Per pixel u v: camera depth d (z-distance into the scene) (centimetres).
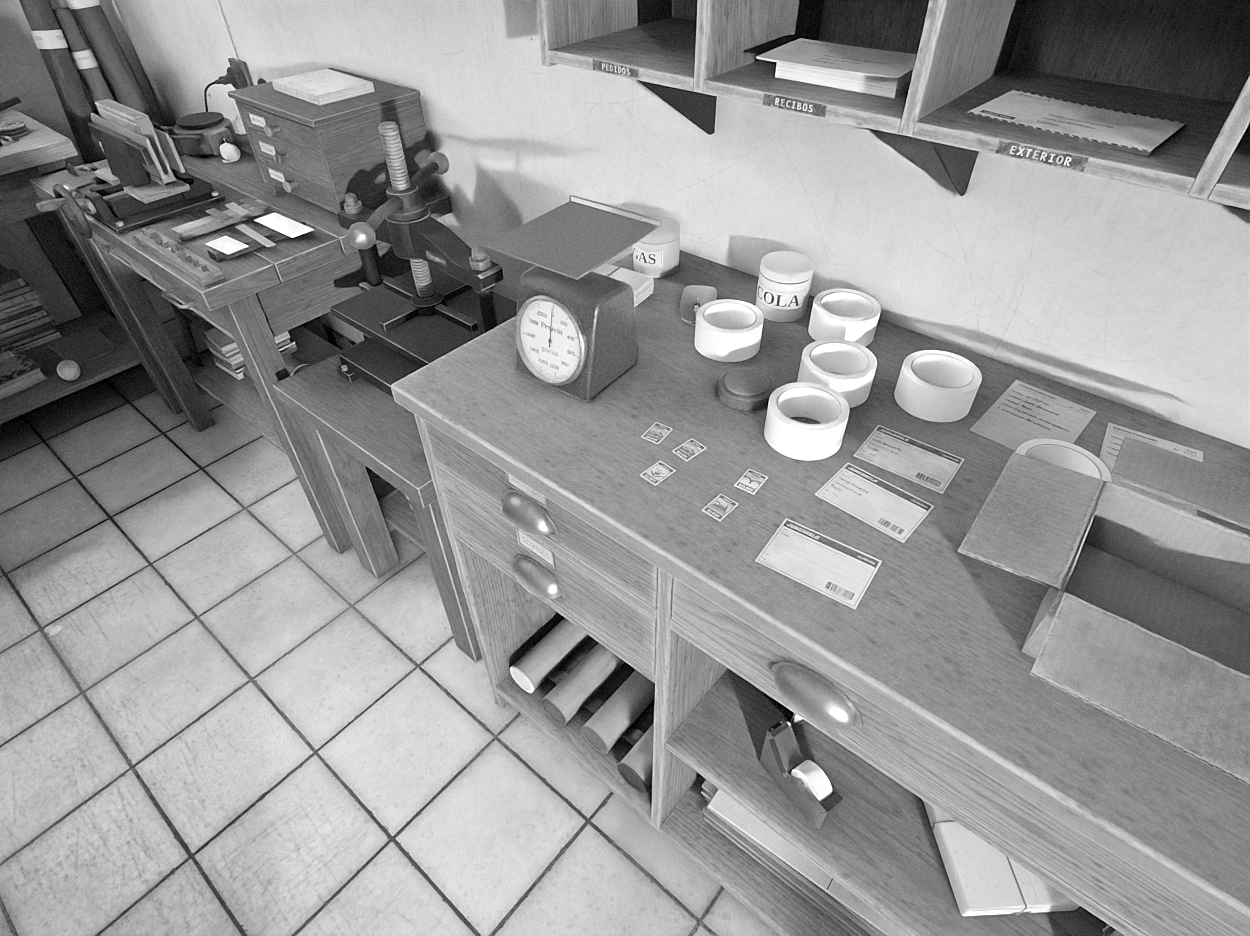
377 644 174.7
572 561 95.7
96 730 158.6
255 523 205.9
